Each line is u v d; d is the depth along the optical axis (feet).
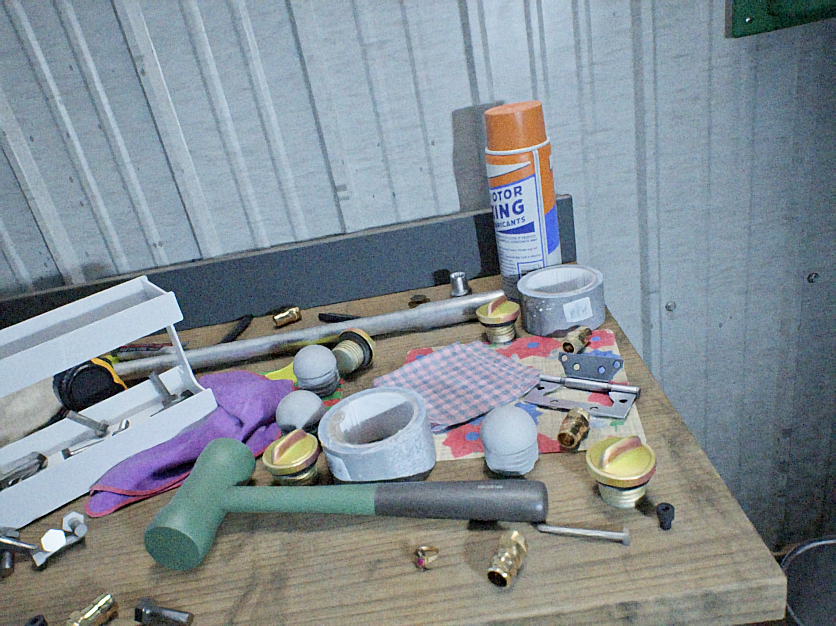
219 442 1.974
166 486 2.092
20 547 1.902
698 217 3.288
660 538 1.549
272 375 2.634
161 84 2.976
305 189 3.212
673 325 3.566
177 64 2.955
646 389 2.099
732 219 3.304
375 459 1.792
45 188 3.196
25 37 2.889
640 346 3.622
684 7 2.873
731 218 3.302
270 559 1.729
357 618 1.505
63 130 3.065
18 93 3.003
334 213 3.267
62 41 2.908
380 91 3.002
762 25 2.805
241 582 1.674
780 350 3.627
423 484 1.743
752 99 3.036
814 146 3.087
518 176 2.574
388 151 3.122
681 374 3.704
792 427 3.873
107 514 2.037
